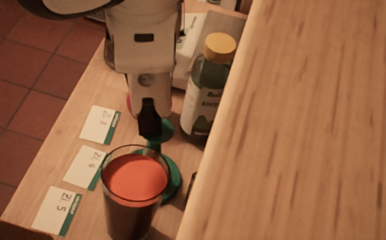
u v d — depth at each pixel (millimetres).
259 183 91
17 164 1943
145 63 635
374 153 98
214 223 85
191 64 1051
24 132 2032
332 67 111
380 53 116
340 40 116
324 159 96
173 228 890
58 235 851
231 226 85
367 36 119
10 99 2116
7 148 1978
